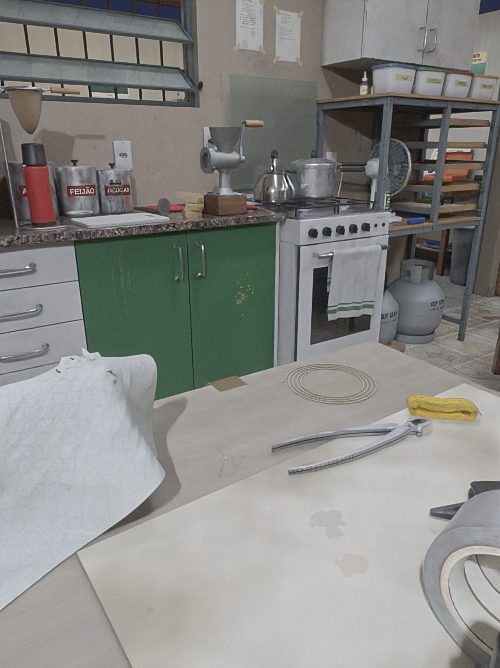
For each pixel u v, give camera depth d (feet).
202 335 6.671
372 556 1.401
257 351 7.282
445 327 10.939
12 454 1.375
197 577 1.333
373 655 1.128
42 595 1.293
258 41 7.587
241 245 6.594
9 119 6.116
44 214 5.444
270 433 2.024
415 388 2.401
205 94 7.380
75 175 6.194
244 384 2.441
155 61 16.695
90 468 1.455
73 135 6.562
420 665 1.106
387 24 7.612
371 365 2.654
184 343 6.553
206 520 1.536
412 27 7.896
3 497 1.385
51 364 5.661
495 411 2.169
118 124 6.831
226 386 2.420
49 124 6.371
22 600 1.278
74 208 6.325
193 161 7.583
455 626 1.125
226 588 1.299
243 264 6.700
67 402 1.441
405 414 2.145
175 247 6.065
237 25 7.335
